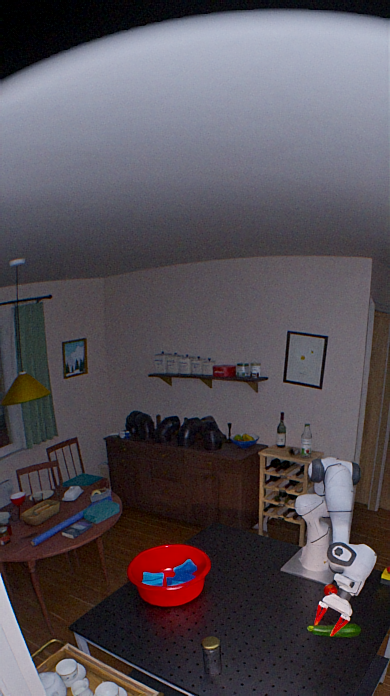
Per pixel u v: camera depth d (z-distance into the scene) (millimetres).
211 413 3796
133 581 1905
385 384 3922
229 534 2561
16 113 260
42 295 2923
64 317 3261
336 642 1843
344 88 363
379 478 4493
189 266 3052
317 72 307
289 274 2795
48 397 3333
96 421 4191
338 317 2852
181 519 4024
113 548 3864
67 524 2589
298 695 1601
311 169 864
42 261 1924
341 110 463
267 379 3371
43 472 3805
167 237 1875
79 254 1977
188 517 3971
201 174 899
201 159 769
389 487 4608
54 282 2958
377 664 2488
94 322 3601
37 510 2686
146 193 1033
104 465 4359
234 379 3282
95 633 1813
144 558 2107
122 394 4114
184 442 3614
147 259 2613
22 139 388
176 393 3837
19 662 851
